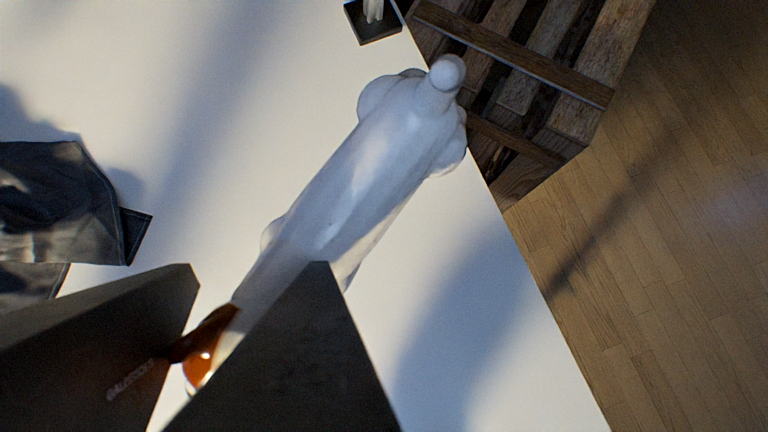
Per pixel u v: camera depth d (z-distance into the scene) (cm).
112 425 9.6
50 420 7.9
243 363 6.1
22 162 51.8
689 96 151.1
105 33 58.5
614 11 84.8
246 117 56.3
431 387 49.1
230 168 54.5
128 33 58.6
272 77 57.8
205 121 56.0
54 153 53.3
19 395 7.3
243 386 5.5
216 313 12.1
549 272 134.8
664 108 149.7
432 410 48.5
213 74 57.6
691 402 127.0
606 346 130.0
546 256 136.0
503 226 53.9
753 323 133.1
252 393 5.3
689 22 158.3
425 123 13.5
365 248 15.0
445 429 48.1
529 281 52.3
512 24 83.4
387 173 13.9
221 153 55.0
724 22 158.7
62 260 49.6
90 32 58.5
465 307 51.4
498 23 83.4
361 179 13.9
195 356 11.8
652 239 138.4
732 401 127.5
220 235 52.5
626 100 150.0
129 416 10.2
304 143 55.7
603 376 127.9
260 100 56.9
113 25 58.8
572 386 49.6
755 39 157.4
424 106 13.0
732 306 134.1
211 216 53.0
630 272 135.6
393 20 59.1
